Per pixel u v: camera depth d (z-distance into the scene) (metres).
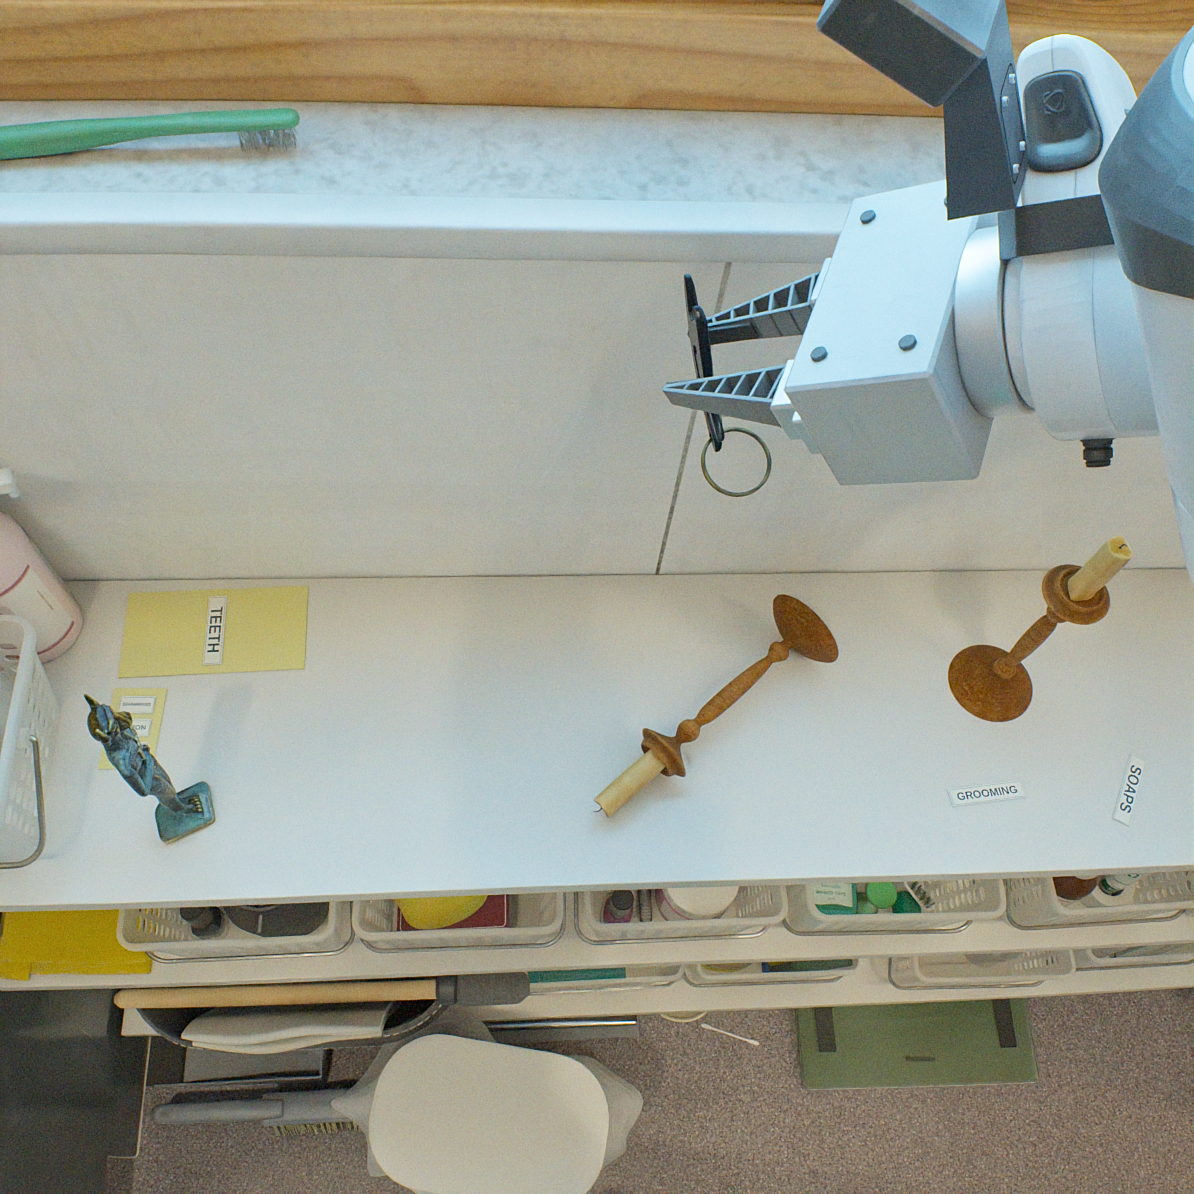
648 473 0.680
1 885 0.665
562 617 0.774
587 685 0.751
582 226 0.500
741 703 0.752
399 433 0.631
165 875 0.674
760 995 1.282
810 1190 1.311
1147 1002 1.436
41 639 0.707
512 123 0.530
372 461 0.655
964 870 0.709
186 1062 1.324
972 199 0.342
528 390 0.602
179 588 0.765
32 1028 1.010
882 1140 1.341
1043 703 0.768
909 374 0.365
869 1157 1.331
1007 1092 1.375
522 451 0.653
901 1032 1.382
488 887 0.683
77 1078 1.111
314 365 0.576
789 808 0.720
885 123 0.549
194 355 0.565
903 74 0.303
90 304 0.529
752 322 0.466
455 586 0.780
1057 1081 1.385
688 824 0.710
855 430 0.399
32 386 0.580
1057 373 0.352
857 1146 1.336
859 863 0.706
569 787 0.716
